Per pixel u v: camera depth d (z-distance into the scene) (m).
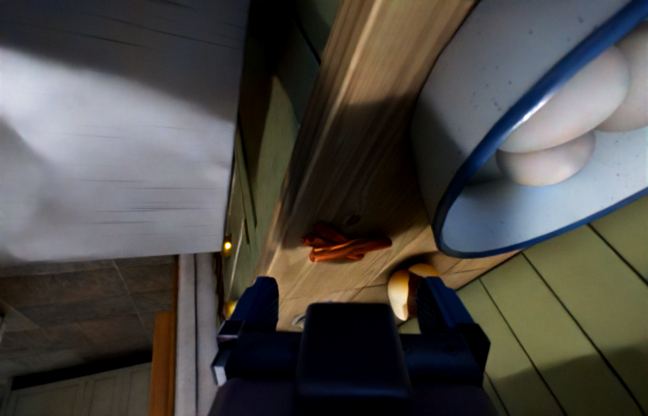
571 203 0.197
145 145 0.205
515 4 0.091
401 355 0.078
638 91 0.119
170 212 0.269
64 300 1.813
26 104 0.162
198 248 0.332
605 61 0.104
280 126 0.314
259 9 0.281
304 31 0.227
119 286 1.862
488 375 0.510
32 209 0.222
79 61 0.153
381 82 0.126
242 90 0.567
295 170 0.182
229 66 0.177
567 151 0.141
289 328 0.443
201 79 0.179
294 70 0.250
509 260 0.473
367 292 0.399
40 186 0.208
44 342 2.223
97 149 0.197
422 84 0.133
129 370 2.954
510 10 0.091
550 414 0.419
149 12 0.144
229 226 0.755
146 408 2.817
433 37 0.116
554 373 0.414
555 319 0.412
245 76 0.532
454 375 0.094
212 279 1.482
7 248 0.248
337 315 0.094
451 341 0.107
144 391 2.894
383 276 0.360
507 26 0.090
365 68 0.119
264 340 0.112
